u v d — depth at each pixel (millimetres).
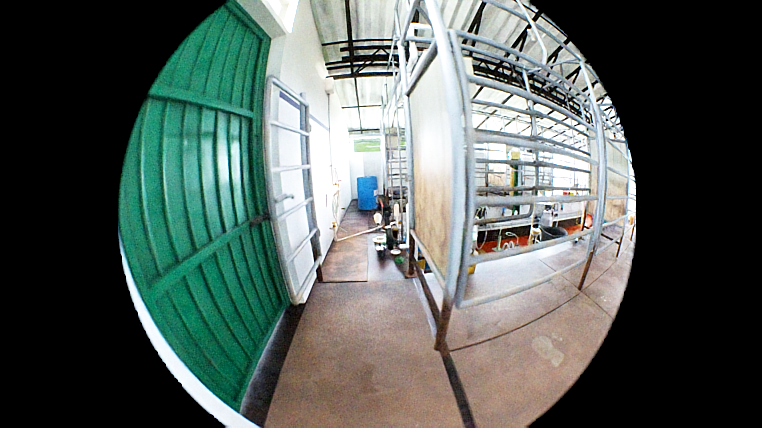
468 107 558
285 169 893
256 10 452
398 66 2172
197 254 481
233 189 759
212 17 234
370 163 5044
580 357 347
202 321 433
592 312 569
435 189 941
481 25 1435
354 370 727
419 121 1094
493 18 1204
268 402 467
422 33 1831
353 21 1594
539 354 557
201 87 420
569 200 655
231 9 303
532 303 956
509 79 1985
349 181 4911
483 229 3805
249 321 752
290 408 461
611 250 1057
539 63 487
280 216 843
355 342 914
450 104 557
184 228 442
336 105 3072
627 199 702
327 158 2392
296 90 1209
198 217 525
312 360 770
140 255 211
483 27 1449
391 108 2805
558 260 1347
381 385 638
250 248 900
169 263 343
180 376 140
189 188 472
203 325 430
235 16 379
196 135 474
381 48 1980
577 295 809
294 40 972
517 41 1397
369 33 1856
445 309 738
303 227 1432
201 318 433
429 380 638
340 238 2470
